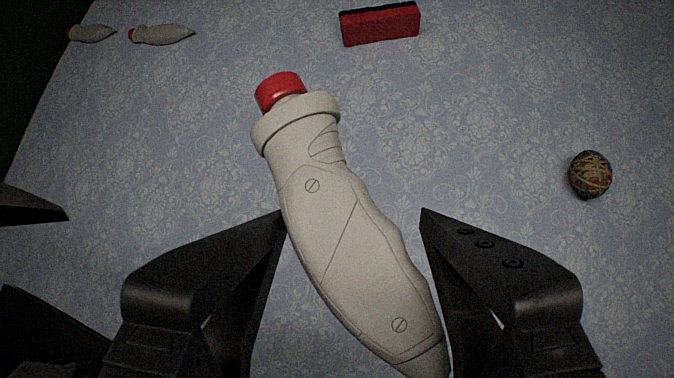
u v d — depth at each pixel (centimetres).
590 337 36.7
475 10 51.2
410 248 43.0
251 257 10.7
